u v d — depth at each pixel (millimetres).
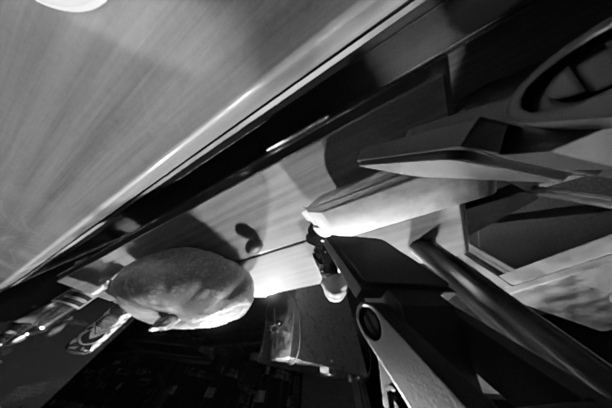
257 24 57
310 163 151
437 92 113
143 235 236
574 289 351
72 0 54
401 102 118
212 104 73
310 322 755
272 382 1390
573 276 325
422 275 51
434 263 168
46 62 68
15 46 66
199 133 83
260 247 208
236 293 198
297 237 215
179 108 75
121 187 106
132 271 178
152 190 185
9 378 364
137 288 168
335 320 859
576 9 242
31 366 390
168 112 77
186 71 67
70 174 103
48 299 455
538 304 398
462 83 302
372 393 3372
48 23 61
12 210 128
